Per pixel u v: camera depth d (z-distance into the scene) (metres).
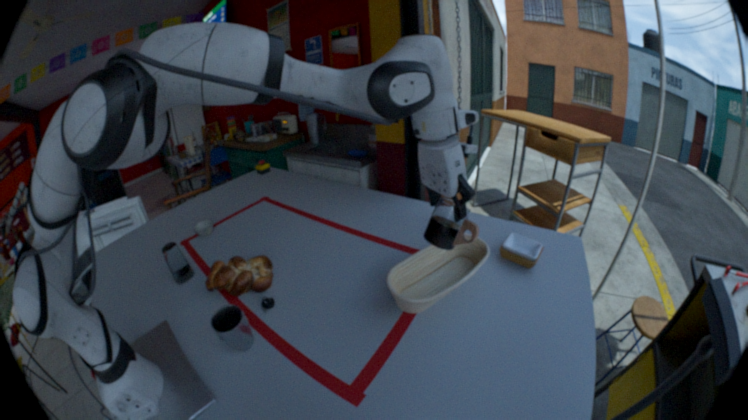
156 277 0.590
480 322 0.480
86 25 0.758
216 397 0.300
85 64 1.477
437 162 0.439
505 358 0.384
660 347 0.292
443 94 0.374
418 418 0.300
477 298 0.547
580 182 2.799
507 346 0.409
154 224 0.911
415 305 0.489
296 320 0.514
